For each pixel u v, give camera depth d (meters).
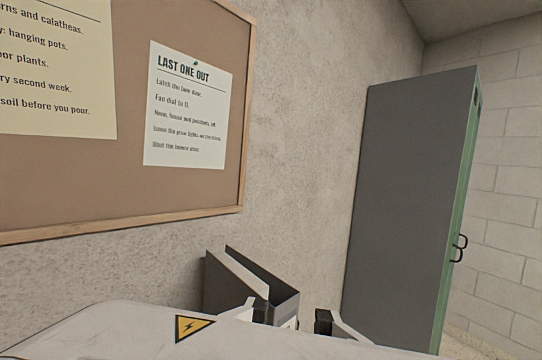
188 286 0.596
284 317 0.399
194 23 0.507
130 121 0.445
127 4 0.417
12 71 0.331
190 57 0.510
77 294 0.431
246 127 0.640
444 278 1.033
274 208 0.796
